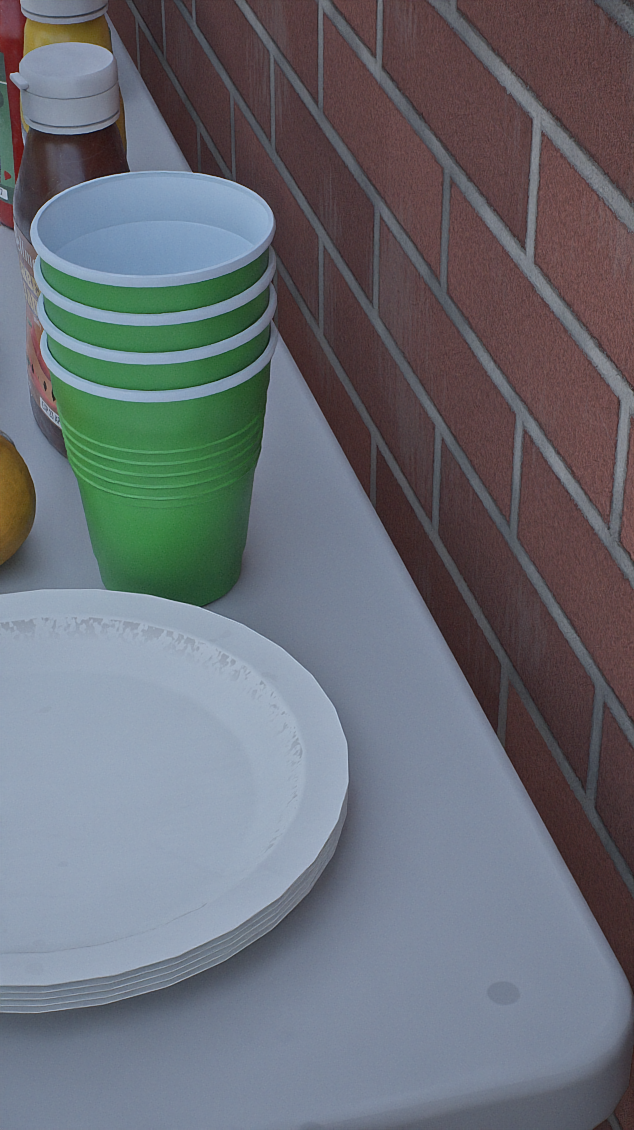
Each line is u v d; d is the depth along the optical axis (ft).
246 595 3.144
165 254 3.048
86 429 2.922
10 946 2.504
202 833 2.662
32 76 3.124
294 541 3.256
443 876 2.664
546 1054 2.429
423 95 3.291
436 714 2.920
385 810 2.763
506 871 2.671
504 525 3.234
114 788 2.732
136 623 2.939
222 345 2.827
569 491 2.933
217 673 2.877
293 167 4.166
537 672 3.191
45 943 2.508
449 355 3.370
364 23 3.540
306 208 4.116
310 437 3.496
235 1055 2.429
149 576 3.059
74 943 2.507
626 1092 3.095
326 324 4.106
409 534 3.763
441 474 3.515
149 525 2.995
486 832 2.728
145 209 3.017
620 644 2.834
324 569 3.196
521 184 2.928
